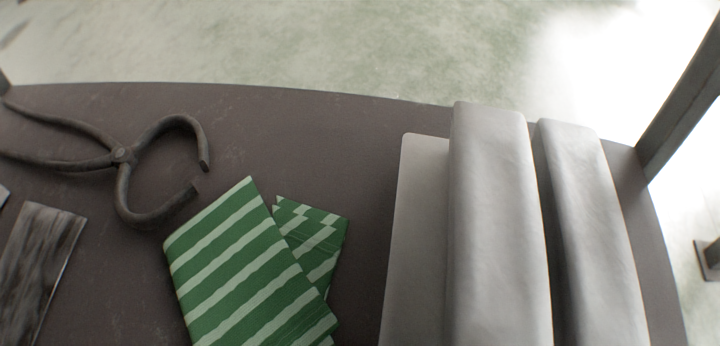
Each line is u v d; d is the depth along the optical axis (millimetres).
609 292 179
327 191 329
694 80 242
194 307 254
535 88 653
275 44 740
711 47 212
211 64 714
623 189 321
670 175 524
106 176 345
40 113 406
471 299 183
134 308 260
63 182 341
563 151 241
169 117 363
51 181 343
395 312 223
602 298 177
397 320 220
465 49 720
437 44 728
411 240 253
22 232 284
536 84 660
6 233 295
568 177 228
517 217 212
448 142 302
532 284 185
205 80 683
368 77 665
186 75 699
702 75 229
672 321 233
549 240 224
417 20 784
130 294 267
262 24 793
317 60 699
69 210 317
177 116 363
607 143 360
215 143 366
